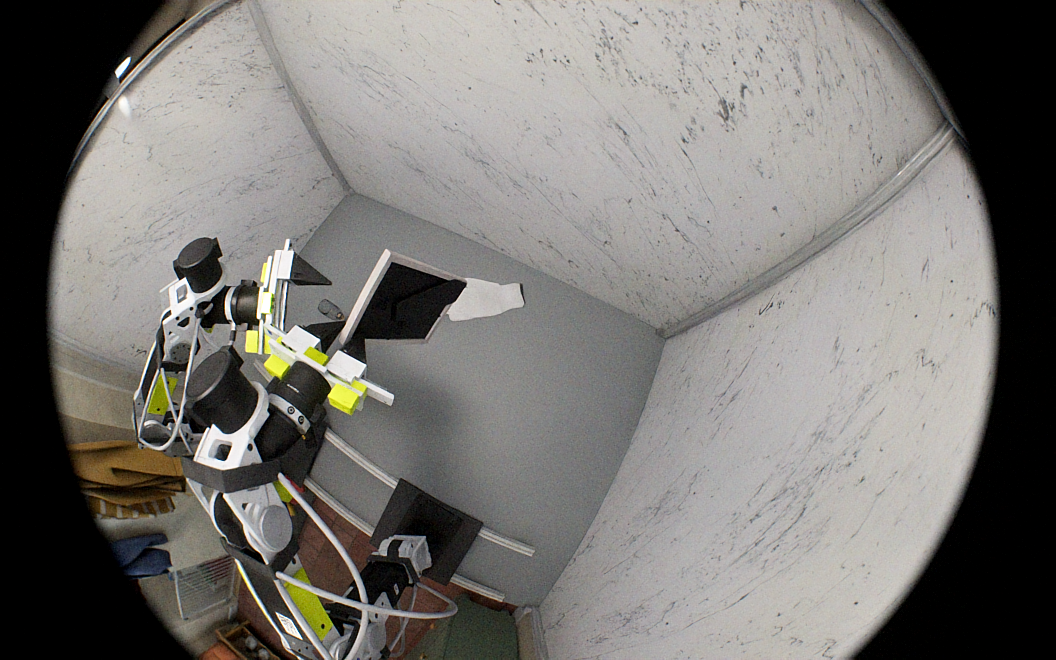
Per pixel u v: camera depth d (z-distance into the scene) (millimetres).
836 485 116
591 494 587
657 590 244
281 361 254
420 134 473
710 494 291
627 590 294
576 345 712
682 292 546
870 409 114
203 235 380
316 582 895
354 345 312
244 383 156
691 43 162
